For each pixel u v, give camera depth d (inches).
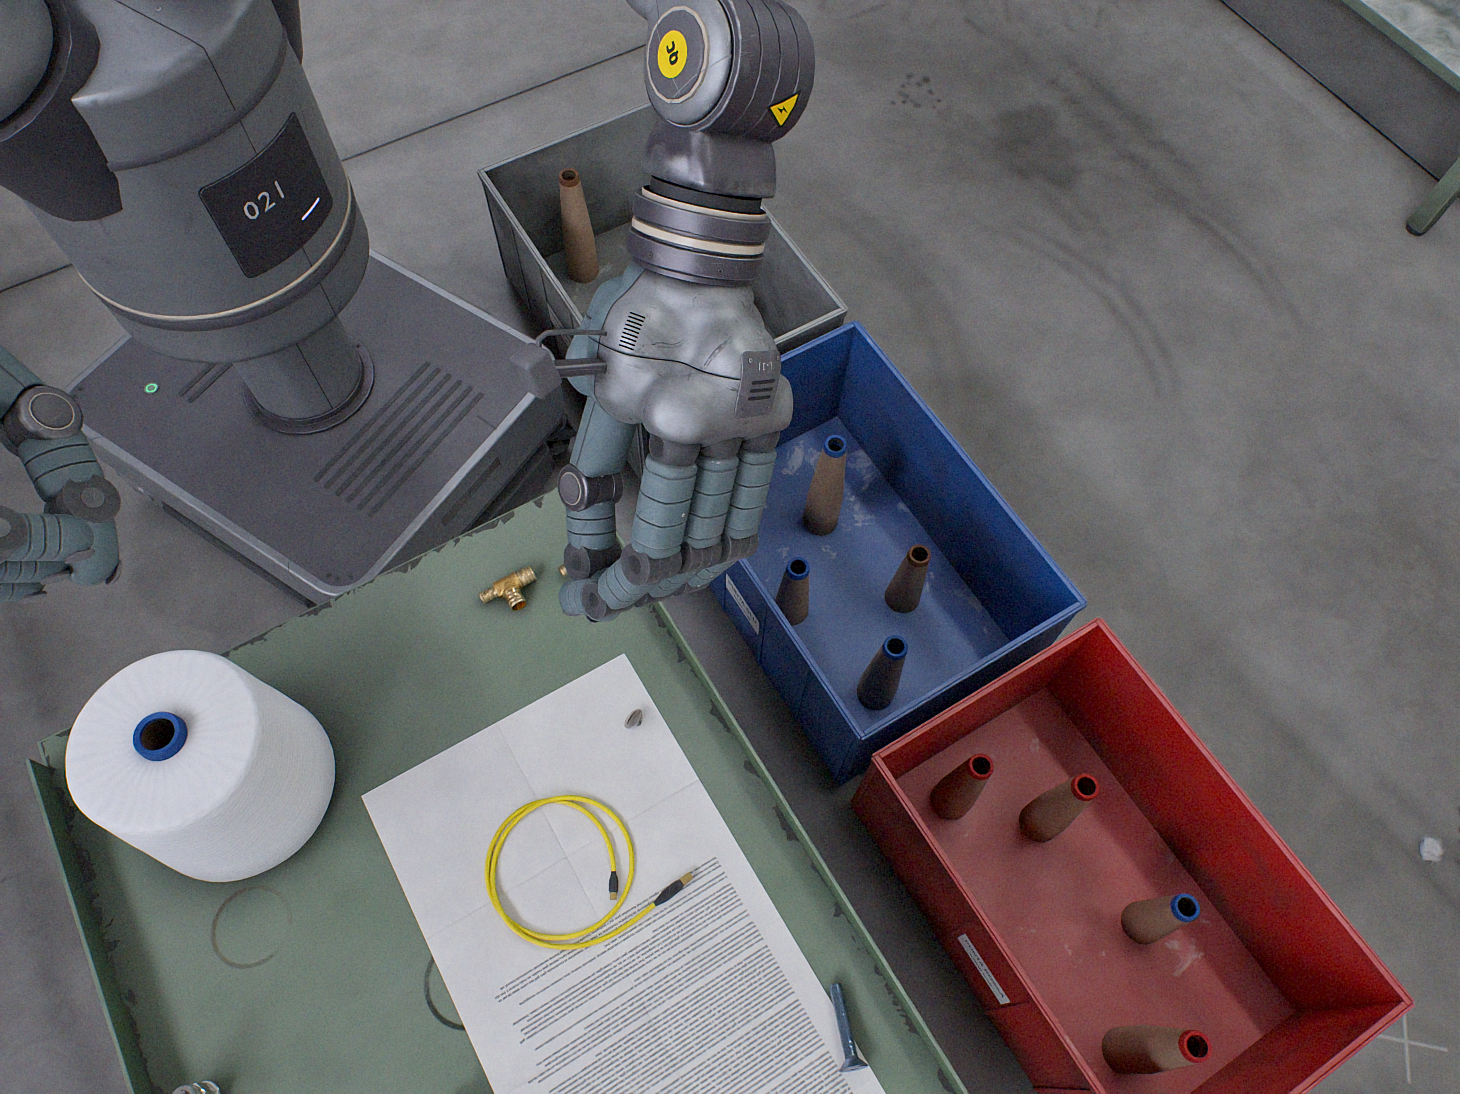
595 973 34.58
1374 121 93.99
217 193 44.44
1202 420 79.13
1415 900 63.67
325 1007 33.99
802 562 65.91
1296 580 73.24
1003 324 82.87
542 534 41.86
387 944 34.88
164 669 32.43
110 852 36.03
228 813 31.34
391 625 39.99
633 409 24.73
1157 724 58.85
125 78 39.23
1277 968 59.77
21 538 21.23
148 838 30.59
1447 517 75.76
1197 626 71.52
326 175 49.95
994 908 62.53
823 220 87.41
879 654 61.97
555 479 75.73
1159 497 76.04
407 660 39.37
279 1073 33.11
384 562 60.25
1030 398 79.73
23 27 36.82
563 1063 33.37
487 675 39.17
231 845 32.76
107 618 70.24
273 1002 34.02
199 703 31.98
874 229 87.07
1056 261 85.90
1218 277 85.47
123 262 46.31
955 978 61.18
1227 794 55.96
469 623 40.09
